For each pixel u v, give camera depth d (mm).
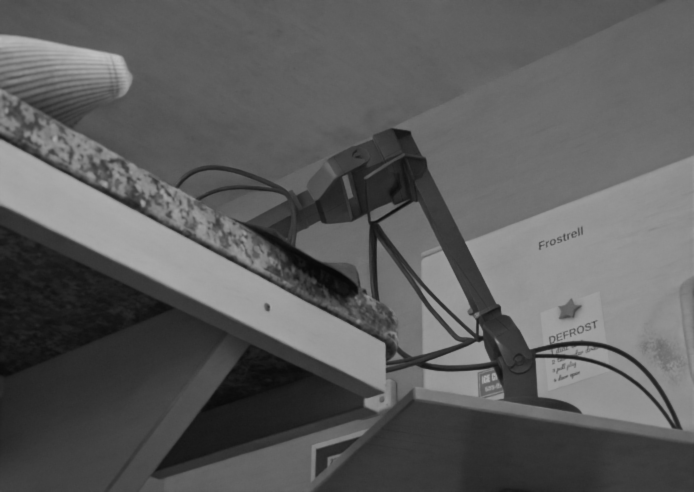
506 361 1274
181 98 3558
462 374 2296
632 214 2189
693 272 2065
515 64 3414
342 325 890
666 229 2131
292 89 3518
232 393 1010
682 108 3023
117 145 3765
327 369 869
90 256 731
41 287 852
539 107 3326
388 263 3467
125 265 742
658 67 3119
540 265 2277
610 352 2109
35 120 718
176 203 789
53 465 897
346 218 1480
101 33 3310
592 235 2227
